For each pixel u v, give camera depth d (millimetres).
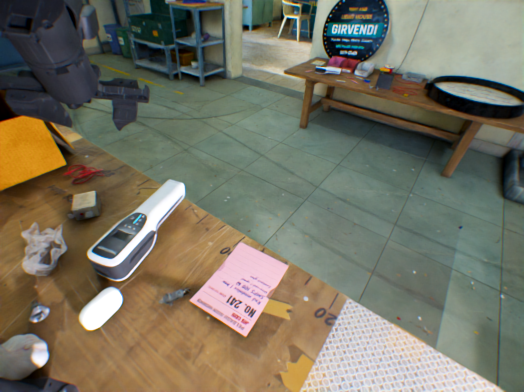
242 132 2575
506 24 1974
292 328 408
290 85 3638
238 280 467
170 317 415
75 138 812
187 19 3674
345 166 2193
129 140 2389
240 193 1889
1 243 510
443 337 1190
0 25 222
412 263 1486
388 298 1323
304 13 5888
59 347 378
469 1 2026
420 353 387
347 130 2683
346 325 415
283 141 2470
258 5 6350
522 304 1323
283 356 379
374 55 2572
